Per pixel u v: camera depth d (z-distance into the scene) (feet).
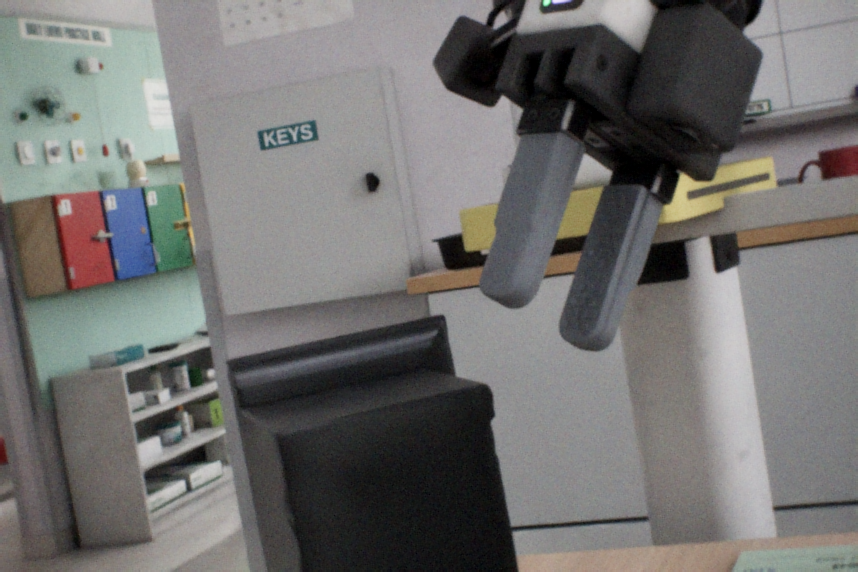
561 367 7.287
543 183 1.366
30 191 16.438
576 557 3.503
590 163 3.056
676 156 1.441
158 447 16.827
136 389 17.913
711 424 3.524
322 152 9.018
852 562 3.058
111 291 17.786
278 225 9.183
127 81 18.836
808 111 8.206
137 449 16.051
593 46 1.350
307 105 9.014
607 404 7.229
